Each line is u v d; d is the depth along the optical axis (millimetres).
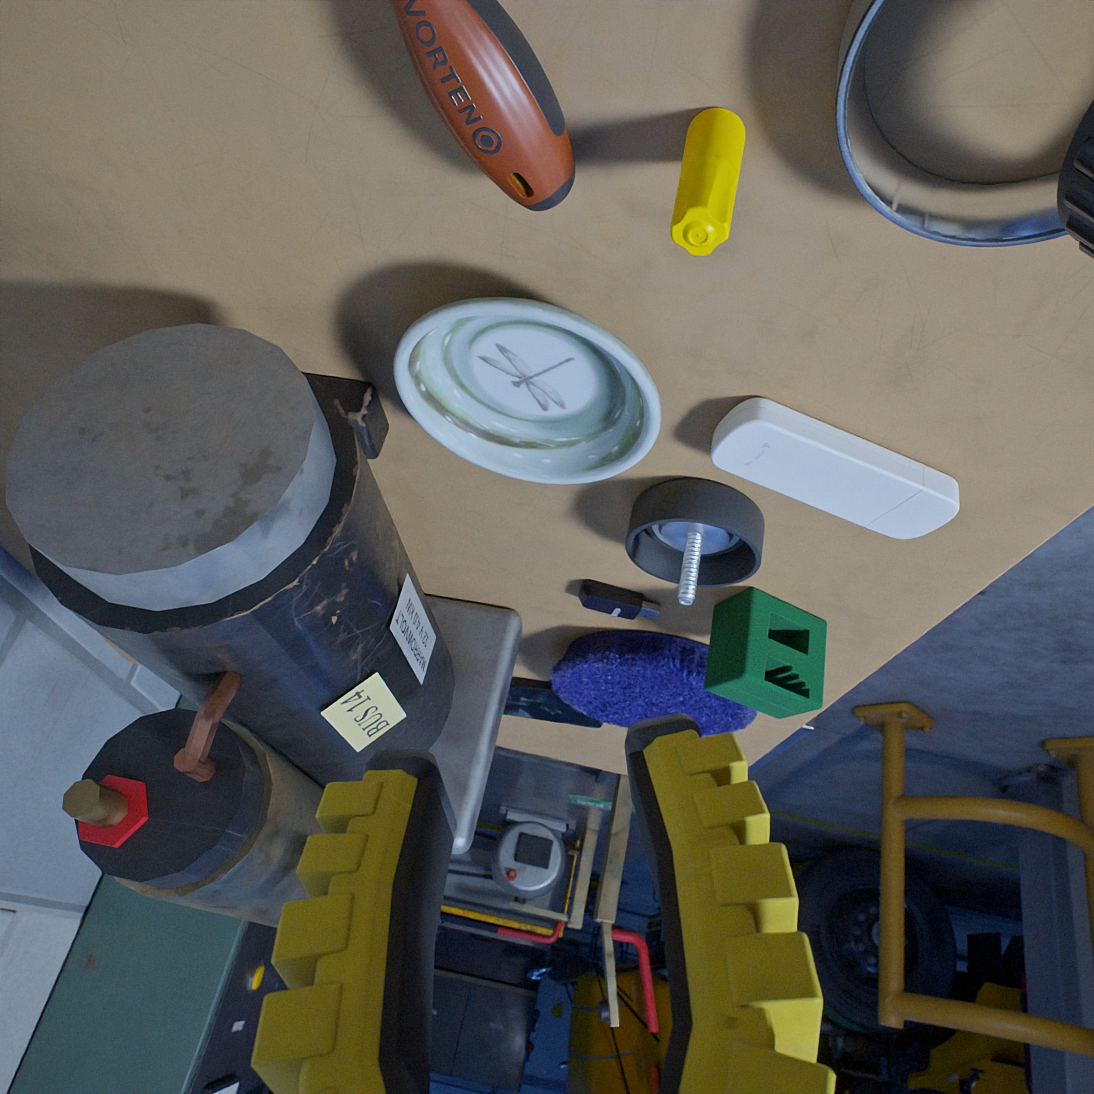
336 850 134
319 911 126
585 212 243
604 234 248
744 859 123
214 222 276
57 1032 797
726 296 260
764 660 407
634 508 363
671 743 144
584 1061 5096
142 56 227
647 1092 4819
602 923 1222
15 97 247
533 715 670
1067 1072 2912
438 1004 7652
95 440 267
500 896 8393
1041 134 197
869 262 238
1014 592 2263
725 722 541
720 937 115
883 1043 5342
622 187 233
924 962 4949
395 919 125
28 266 315
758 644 409
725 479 346
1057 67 184
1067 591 2206
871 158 200
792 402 296
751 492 350
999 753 3351
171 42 221
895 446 306
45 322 344
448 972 7778
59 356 364
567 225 248
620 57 201
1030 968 3221
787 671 416
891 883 2884
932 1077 4814
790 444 297
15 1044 772
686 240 197
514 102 192
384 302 293
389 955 121
